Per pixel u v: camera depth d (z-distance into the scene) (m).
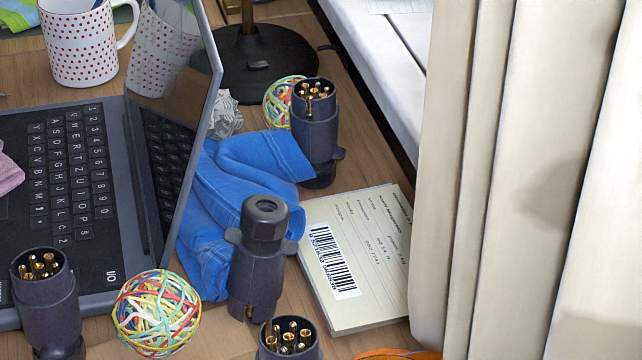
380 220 0.940
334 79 1.158
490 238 0.405
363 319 0.841
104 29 1.117
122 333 0.792
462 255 0.449
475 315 0.433
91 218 0.939
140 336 0.785
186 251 0.921
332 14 1.029
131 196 0.966
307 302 0.876
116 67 1.162
